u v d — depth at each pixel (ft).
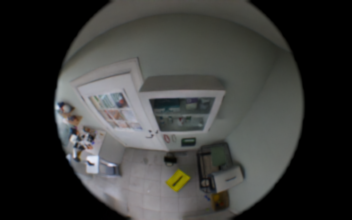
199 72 2.096
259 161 2.078
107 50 1.440
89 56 1.372
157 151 6.544
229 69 1.991
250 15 0.499
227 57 1.761
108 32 1.117
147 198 3.540
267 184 1.144
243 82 2.252
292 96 1.033
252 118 2.997
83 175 2.473
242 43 1.433
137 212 2.416
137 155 6.123
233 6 0.465
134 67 1.861
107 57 1.573
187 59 1.856
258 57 1.596
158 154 6.352
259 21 0.523
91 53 1.336
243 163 3.058
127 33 1.276
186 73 2.117
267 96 2.127
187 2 0.616
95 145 3.608
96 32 0.818
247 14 0.514
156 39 1.488
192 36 1.467
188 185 4.500
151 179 4.758
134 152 6.291
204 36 1.453
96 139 3.939
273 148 1.588
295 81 0.852
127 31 1.242
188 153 6.439
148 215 2.402
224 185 2.376
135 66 1.844
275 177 0.979
